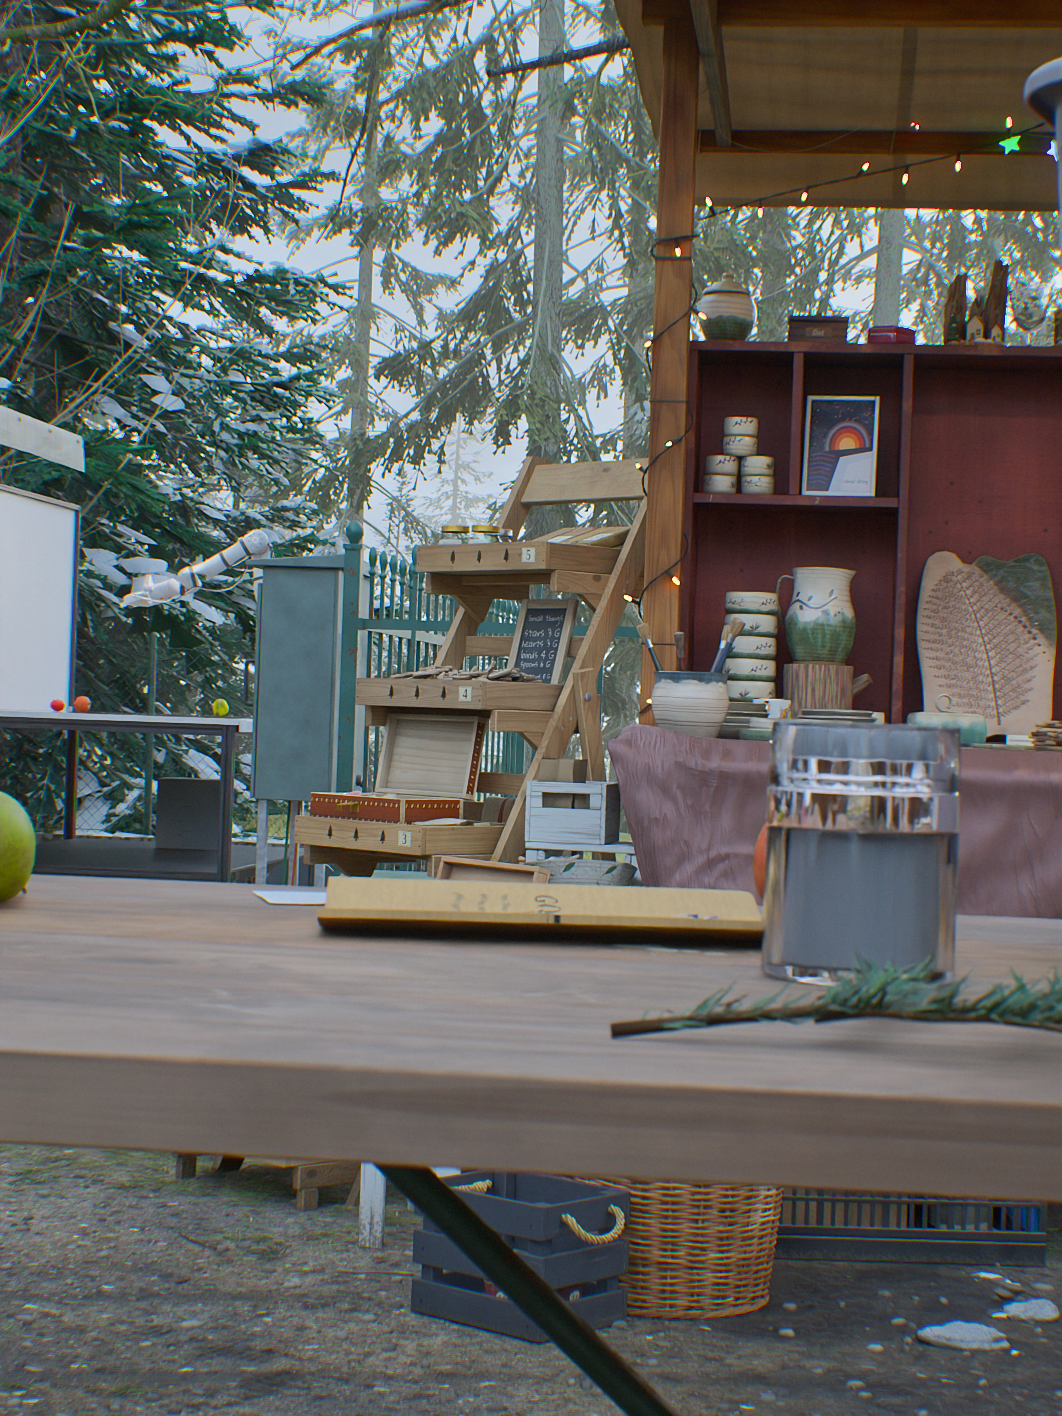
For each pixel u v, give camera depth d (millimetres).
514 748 11558
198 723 9423
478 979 968
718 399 5038
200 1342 3429
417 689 4745
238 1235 4127
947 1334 3550
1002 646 4865
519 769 11722
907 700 4974
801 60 5083
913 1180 705
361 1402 3161
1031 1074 755
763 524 5026
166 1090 730
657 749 4241
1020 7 4665
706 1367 3392
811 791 995
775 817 1012
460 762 4763
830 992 813
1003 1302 3840
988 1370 3427
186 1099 729
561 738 4709
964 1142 703
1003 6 4669
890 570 4996
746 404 5032
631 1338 3536
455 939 1134
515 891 1250
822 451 4847
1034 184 5477
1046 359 4788
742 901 1252
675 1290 3655
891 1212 4165
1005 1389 3330
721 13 4729
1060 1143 700
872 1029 853
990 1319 3726
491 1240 1065
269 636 8088
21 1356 3323
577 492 5048
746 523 5030
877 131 5454
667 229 4726
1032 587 4910
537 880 4177
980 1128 703
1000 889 4150
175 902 1287
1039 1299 3754
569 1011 874
